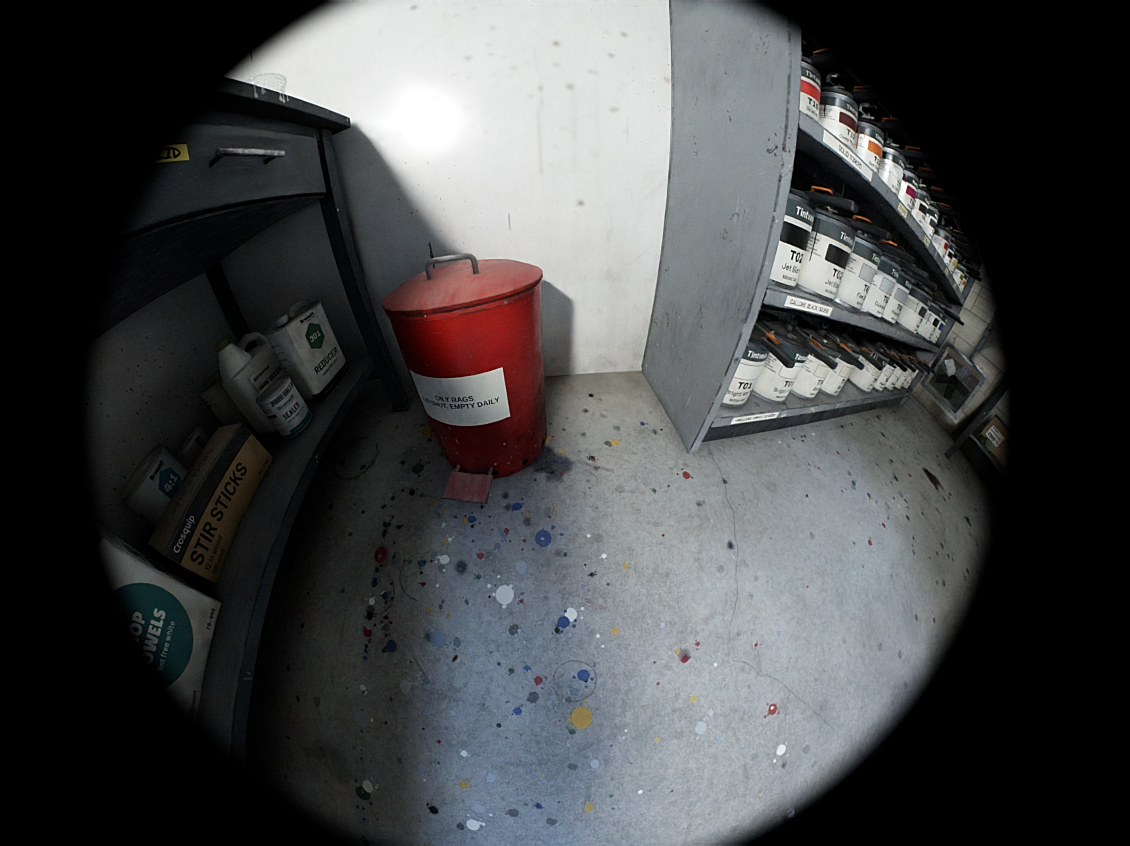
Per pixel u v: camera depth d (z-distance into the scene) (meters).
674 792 0.132
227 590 0.201
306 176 0.268
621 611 0.404
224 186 0.116
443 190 0.493
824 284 0.354
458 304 0.338
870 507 0.425
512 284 0.373
